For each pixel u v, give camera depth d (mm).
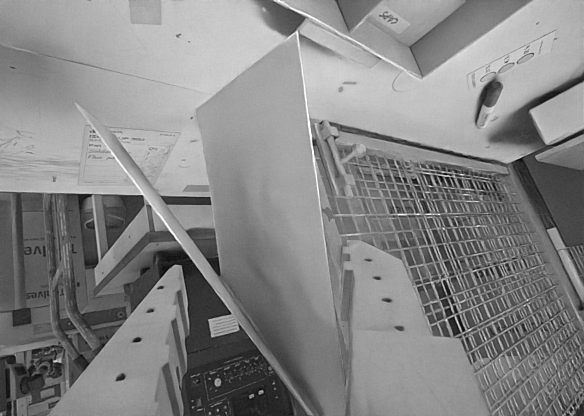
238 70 353
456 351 54
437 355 54
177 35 296
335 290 365
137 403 60
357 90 439
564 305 781
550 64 495
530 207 941
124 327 79
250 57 340
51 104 335
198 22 289
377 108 493
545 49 454
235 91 113
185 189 590
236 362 1176
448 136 656
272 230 108
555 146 598
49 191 488
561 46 458
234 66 346
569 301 774
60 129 371
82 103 343
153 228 1093
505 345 1602
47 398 6283
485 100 530
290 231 93
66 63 295
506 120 652
